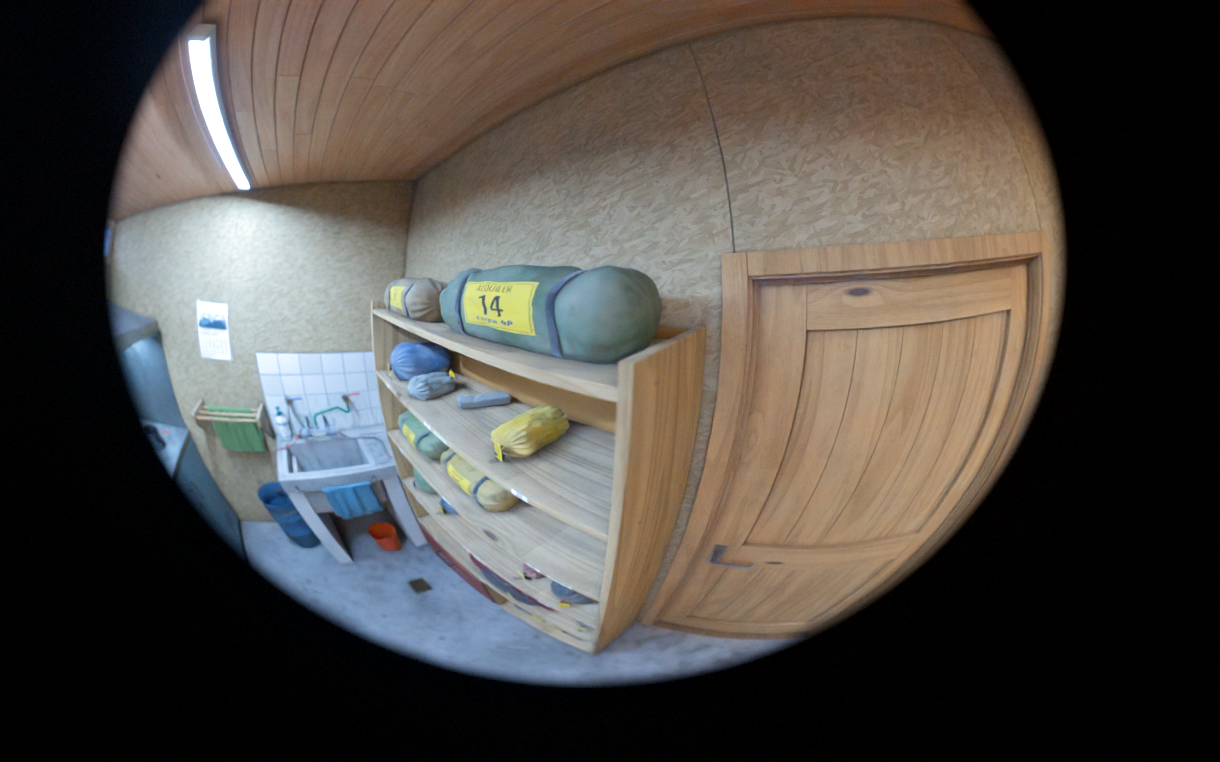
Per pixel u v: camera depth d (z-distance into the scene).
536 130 1.015
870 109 0.359
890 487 0.219
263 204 0.918
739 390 0.502
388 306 0.972
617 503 0.271
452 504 0.565
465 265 1.194
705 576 0.393
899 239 0.339
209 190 0.543
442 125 1.066
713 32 0.590
